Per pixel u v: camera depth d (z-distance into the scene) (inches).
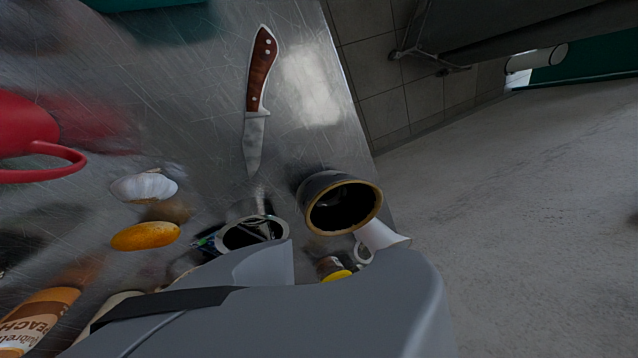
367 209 10.09
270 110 8.40
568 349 12.03
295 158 10.03
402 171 39.32
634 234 16.53
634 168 22.58
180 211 8.97
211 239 9.85
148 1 5.27
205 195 9.07
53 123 5.89
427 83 50.37
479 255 19.03
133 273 9.52
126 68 6.09
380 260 2.86
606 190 21.13
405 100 50.29
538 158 29.64
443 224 23.87
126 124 6.74
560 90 52.87
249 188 9.81
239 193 9.72
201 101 7.27
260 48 6.59
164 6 5.79
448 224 23.63
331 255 15.57
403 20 40.06
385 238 10.63
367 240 11.30
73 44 5.46
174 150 7.69
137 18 5.70
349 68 40.40
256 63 6.78
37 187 6.61
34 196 6.69
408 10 39.49
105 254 8.56
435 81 51.10
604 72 49.11
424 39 34.31
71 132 6.29
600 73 49.71
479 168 32.05
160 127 7.16
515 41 30.83
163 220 8.86
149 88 6.53
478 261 18.54
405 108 51.47
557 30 26.83
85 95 6.02
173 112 7.10
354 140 10.97
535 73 59.51
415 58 45.44
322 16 7.50
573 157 27.44
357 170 12.19
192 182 8.56
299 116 9.04
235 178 9.26
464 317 15.04
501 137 39.28
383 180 38.41
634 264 14.74
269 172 9.82
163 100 6.82
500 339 13.35
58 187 6.83
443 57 41.16
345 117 10.03
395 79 46.02
